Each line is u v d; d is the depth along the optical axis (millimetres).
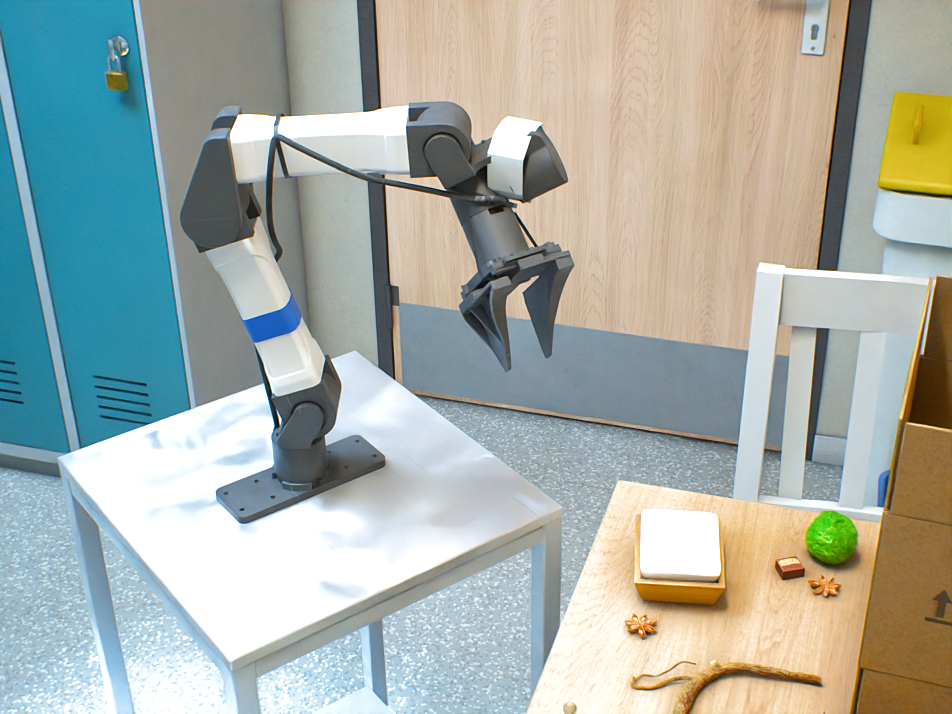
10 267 2765
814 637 1505
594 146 2867
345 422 1804
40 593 2730
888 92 2633
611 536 1659
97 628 1863
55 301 2774
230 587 1528
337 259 3191
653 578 1535
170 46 2502
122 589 2737
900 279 1833
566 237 2991
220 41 2678
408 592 1550
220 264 1512
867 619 1304
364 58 2916
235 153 1443
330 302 3257
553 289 1479
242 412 1827
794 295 1864
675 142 2811
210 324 2809
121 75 2425
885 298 1843
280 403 1600
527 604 2684
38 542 2867
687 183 2847
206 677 2526
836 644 1496
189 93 2592
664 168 2845
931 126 2410
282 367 1582
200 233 1477
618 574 1599
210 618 1485
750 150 2772
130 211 2609
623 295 3019
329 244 3177
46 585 2750
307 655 2571
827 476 3027
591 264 3005
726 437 3120
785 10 2616
